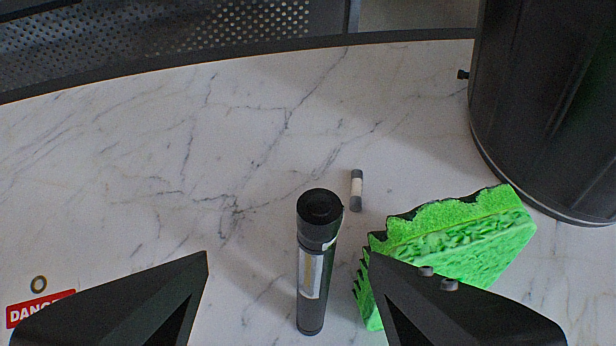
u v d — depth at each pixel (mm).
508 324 77
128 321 80
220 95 429
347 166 376
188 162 372
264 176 366
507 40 281
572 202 309
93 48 768
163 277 107
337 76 455
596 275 311
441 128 412
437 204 223
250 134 396
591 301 296
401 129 408
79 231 321
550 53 243
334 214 172
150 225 330
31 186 347
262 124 404
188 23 787
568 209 321
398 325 118
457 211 221
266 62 466
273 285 304
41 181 351
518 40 266
